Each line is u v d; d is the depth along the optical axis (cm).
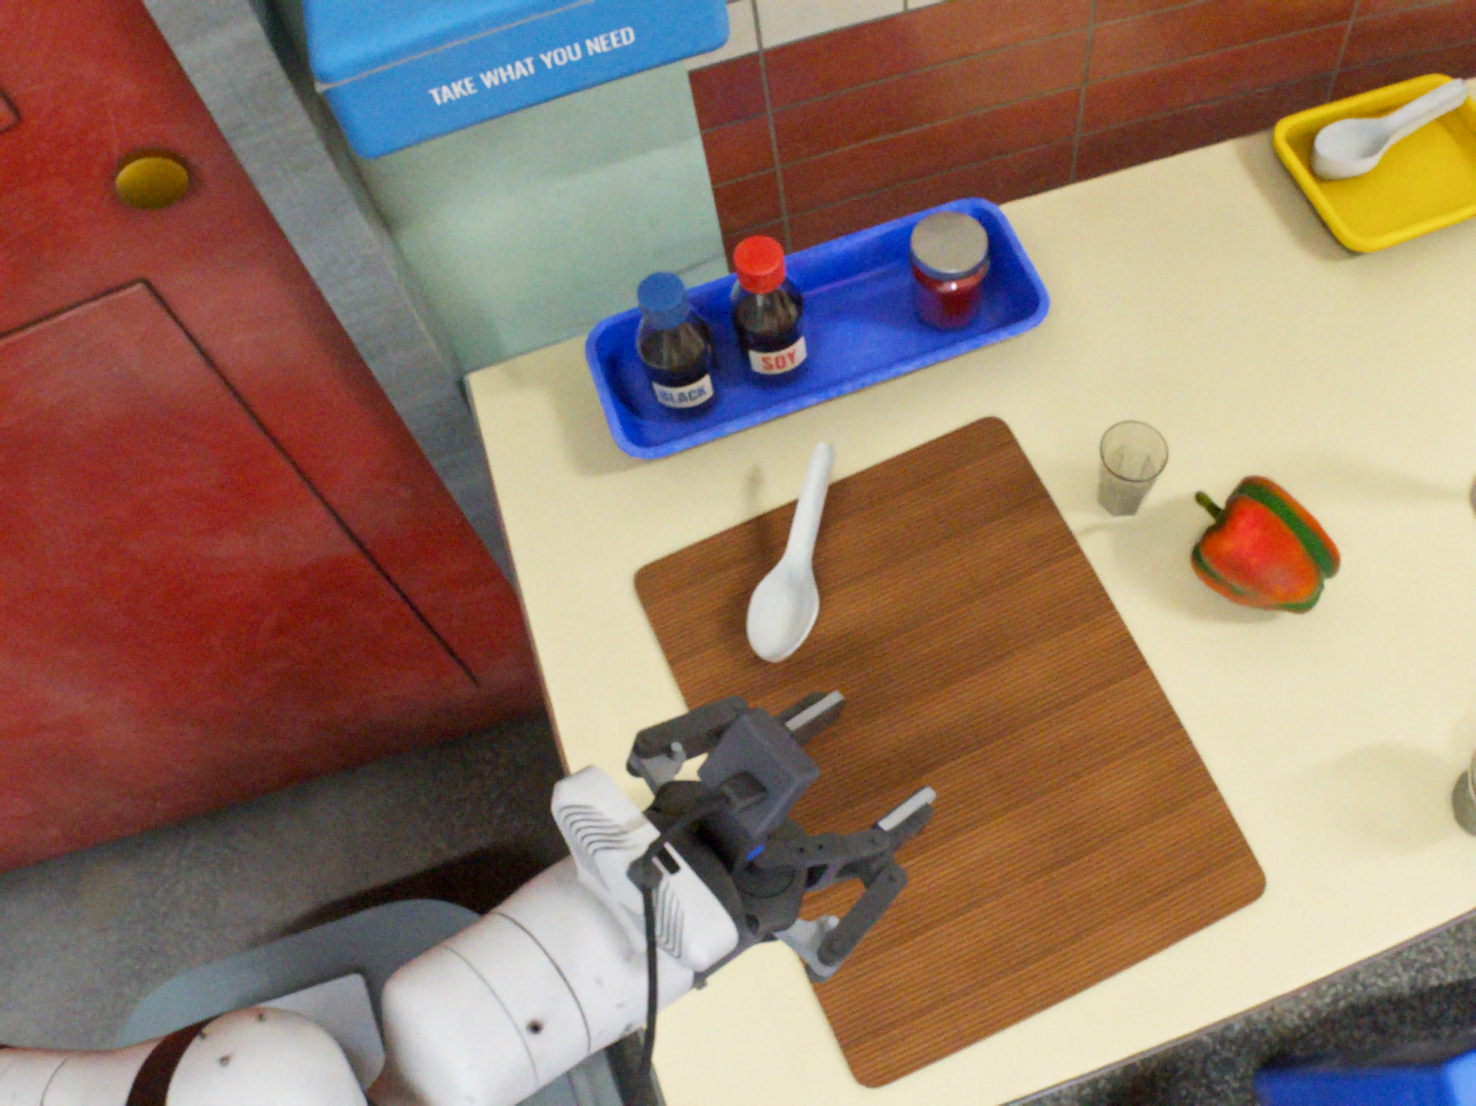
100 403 90.7
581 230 97.4
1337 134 98.4
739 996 80.0
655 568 91.8
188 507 105.2
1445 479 88.5
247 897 159.6
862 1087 77.0
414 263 95.0
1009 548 89.6
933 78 93.5
